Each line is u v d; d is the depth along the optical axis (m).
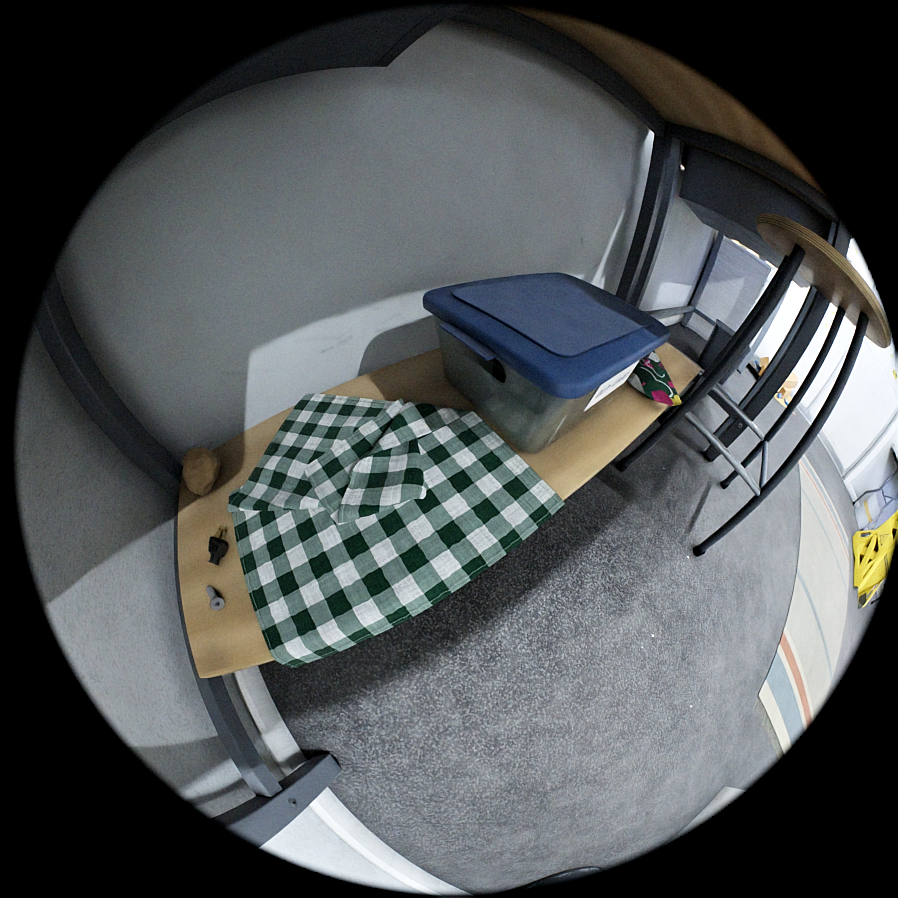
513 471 0.289
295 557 0.219
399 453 0.292
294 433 0.316
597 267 0.547
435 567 0.224
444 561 0.227
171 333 0.183
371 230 0.269
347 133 0.137
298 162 0.140
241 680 0.205
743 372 0.989
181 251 0.126
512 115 0.174
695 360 0.935
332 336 0.360
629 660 0.294
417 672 0.305
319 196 0.193
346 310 0.343
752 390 0.408
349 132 0.137
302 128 0.102
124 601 0.088
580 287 0.331
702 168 0.190
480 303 0.257
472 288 0.288
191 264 0.149
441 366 0.406
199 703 0.102
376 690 0.280
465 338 0.236
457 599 0.382
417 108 0.136
